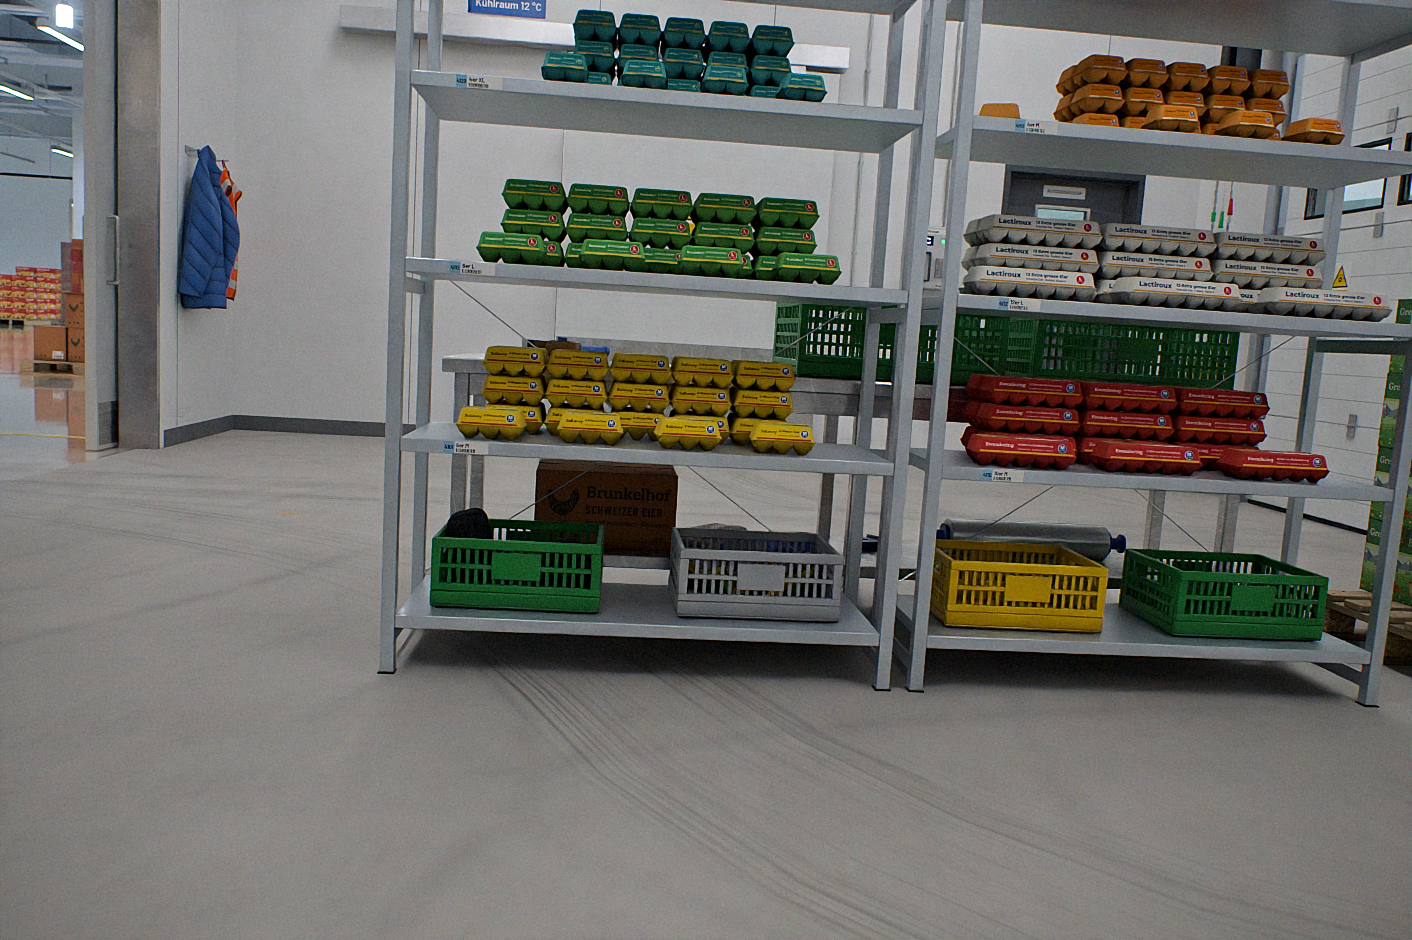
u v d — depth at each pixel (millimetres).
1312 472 2691
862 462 2564
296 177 7152
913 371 2544
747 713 2421
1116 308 2564
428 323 2822
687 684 2595
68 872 1572
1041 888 1707
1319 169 2701
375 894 1568
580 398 2684
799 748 2232
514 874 1650
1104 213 7769
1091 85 2689
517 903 1568
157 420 6084
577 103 2472
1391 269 5541
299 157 7137
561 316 7278
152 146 5894
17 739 2029
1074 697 2678
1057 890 1703
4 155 33756
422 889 1590
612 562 3045
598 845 1759
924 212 2498
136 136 5882
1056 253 2732
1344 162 2591
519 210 2622
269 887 1568
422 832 1766
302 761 2014
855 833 1860
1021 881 1726
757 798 1977
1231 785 2174
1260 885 1759
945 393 2556
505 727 2247
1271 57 6850
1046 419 2782
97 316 5799
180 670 2469
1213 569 3212
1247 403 2820
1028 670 2883
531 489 5494
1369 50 2857
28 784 1846
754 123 2577
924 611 2621
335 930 1469
